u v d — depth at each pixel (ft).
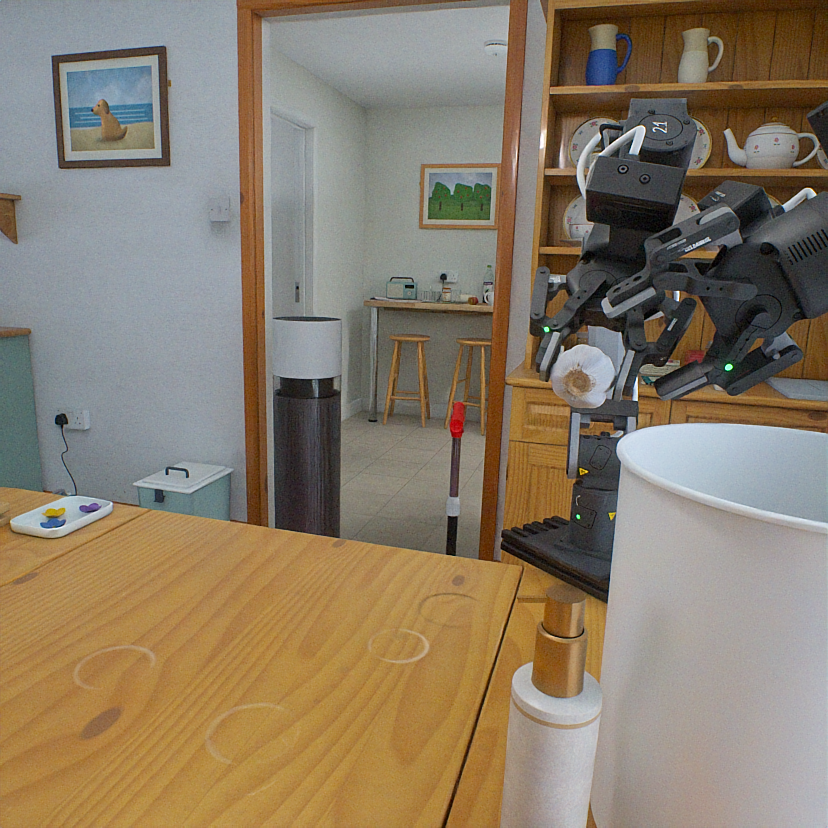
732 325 1.560
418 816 1.580
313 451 7.435
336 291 15.467
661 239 1.507
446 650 2.289
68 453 9.549
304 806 1.598
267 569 2.854
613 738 1.435
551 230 6.932
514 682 1.339
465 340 15.414
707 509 1.149
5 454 9.032
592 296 1.803
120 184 8.405
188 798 1.607
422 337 15.736
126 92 8.083
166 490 7.809
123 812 1.555
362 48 11.621
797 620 1.077
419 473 12.419
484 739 1.854
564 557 2.794
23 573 2.734
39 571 2.752
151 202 8.330
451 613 2.539
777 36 6.007
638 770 1.349
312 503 7.568
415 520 10.089
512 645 2.333
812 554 1.047
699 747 1.218
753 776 1.162
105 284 8.776
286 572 2.832
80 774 1.666
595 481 2.789
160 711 1.920
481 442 14.817
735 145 5.943
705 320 6.684
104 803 1.579
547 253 6.310
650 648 1.293
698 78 5.855
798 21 5.936
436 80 13.469
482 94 14.422
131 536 3.141
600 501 2.773
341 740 1.831
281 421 7.430
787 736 1.120
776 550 1.075
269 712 1.936
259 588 2.683
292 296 14.707
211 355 8.532
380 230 16.658
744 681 1.142
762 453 1.712
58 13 8.167
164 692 2.007
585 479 2.796
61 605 2.488
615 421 2.849
